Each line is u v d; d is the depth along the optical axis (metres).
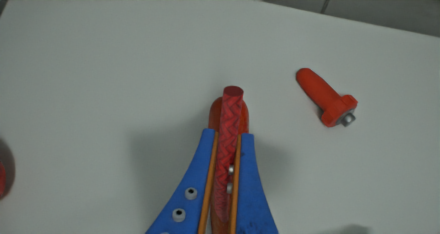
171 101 0.391
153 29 0.414
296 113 0.387
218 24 0.416
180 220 0.080
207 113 0.387
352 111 0.363
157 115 0.386
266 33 0.413
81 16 0.418
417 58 0.404
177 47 0.408
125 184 0.367
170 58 0.404
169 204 0.084
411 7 0.447
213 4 0.423
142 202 0.362
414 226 0.356
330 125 0.364
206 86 0.395
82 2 0.423
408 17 0.465
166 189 0.365
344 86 0.395
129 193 0.364
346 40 0.410
